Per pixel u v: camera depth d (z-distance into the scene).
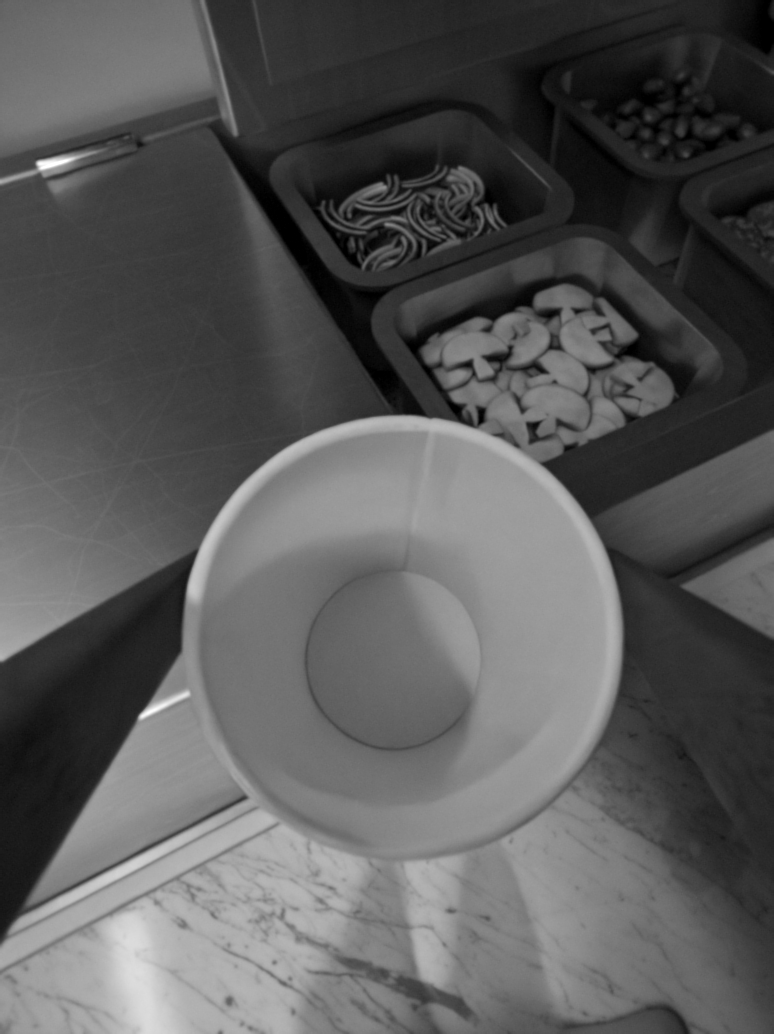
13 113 0.635
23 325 0.347
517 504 0.157
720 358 0.365
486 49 0.445
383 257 0.456
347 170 0.494
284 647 0.200
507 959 0.366
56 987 0.366
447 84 0.494
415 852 0.122
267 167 0.480
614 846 0.392
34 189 0.406
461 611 0.235
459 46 0.436
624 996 0.356
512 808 0.125
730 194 0.456
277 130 0.463
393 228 0.478
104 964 0.370
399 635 0.232
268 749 0.144
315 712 0.214
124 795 0.318
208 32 0.368
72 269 0.368
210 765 0.344
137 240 0.379
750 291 0.423
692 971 0.360
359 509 0.183
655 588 0.126
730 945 0.366
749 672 0.093
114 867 0.414
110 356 0.334
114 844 0.378
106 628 0.108
